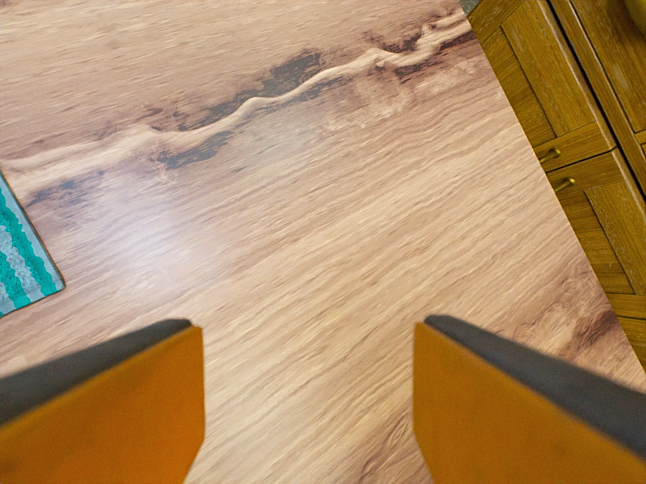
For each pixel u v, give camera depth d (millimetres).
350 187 263
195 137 227
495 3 478
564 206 553
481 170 313
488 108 326
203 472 204
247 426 216
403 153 284
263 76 249
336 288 249
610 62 415
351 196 262
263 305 229
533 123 525
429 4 315
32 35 201
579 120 462
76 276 194
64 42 206
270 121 247
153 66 223
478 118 320
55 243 192
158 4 229
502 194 319
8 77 194
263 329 227
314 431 231
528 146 339
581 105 451
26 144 193
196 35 235
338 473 233
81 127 204
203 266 219
